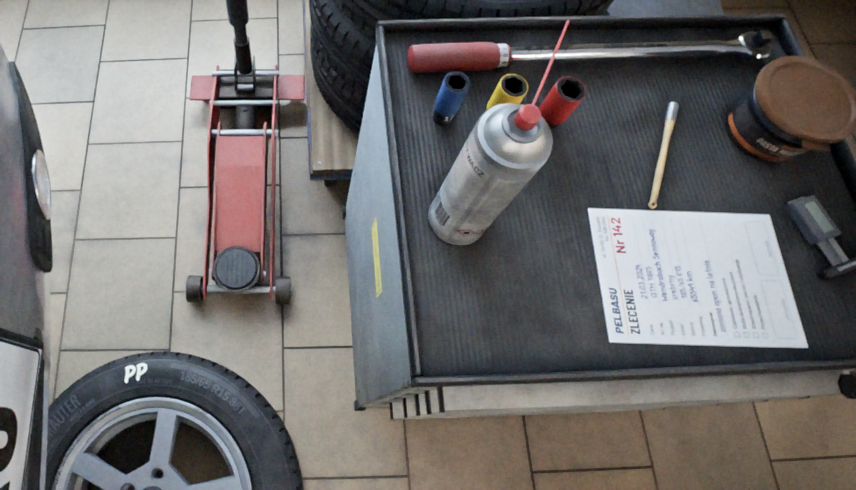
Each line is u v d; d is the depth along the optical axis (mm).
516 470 1277
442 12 930
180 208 1579
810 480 1237
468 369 572
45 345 567
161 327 1445
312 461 1303
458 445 1305
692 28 737
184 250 1528
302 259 1506
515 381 550
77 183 1622
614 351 572
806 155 654
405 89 712
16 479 410
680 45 695
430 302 601
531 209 640
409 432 1321
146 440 1335
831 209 625
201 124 1688
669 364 564
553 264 613
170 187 1606
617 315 587
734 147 662
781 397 596
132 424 1233
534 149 442
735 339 571
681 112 685
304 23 1605
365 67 1144
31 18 1884
